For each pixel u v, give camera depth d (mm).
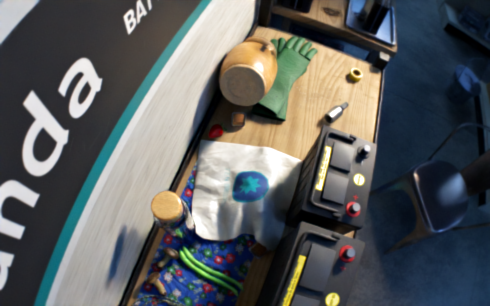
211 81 753
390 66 2235
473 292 1505
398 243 1493
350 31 1148
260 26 991
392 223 1706
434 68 2298
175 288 645
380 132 1964
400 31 2453
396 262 1605
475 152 1970
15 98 150
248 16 862
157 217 483
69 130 222
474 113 2138
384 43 1141
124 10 230
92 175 284
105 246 455
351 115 865
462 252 1631
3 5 110
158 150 566
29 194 191
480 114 2051
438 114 2082
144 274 653
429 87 2191
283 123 837
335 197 579
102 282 478
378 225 1698
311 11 1180
